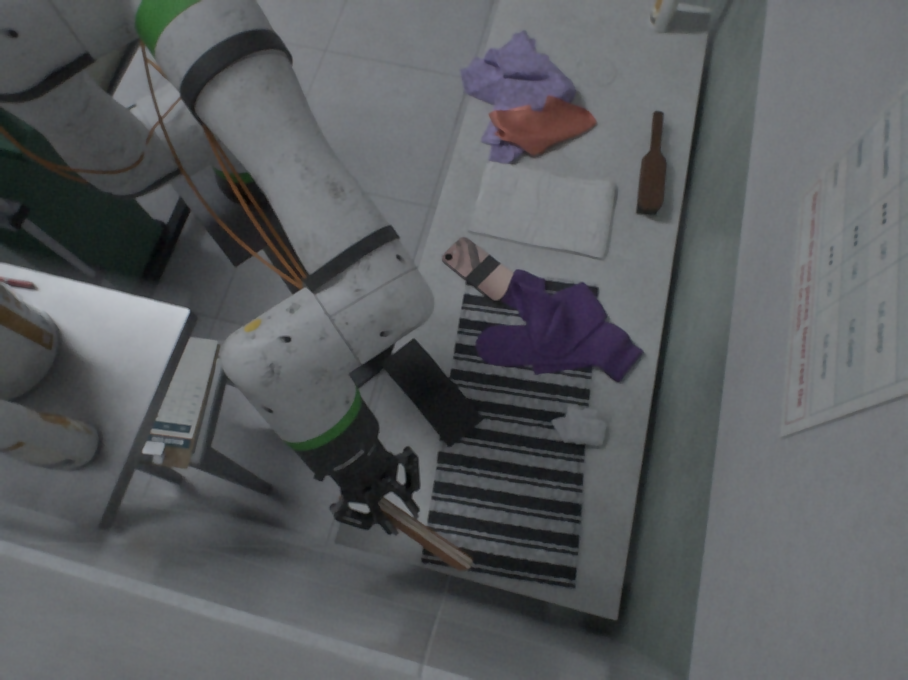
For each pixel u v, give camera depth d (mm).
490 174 1222
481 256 1157
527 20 1358
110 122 793
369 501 760
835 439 515
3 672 215
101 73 1704
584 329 1105
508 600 1269
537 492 1020
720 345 848
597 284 1141
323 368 614
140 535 658
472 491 1022
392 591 798
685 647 720
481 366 1093
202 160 997
